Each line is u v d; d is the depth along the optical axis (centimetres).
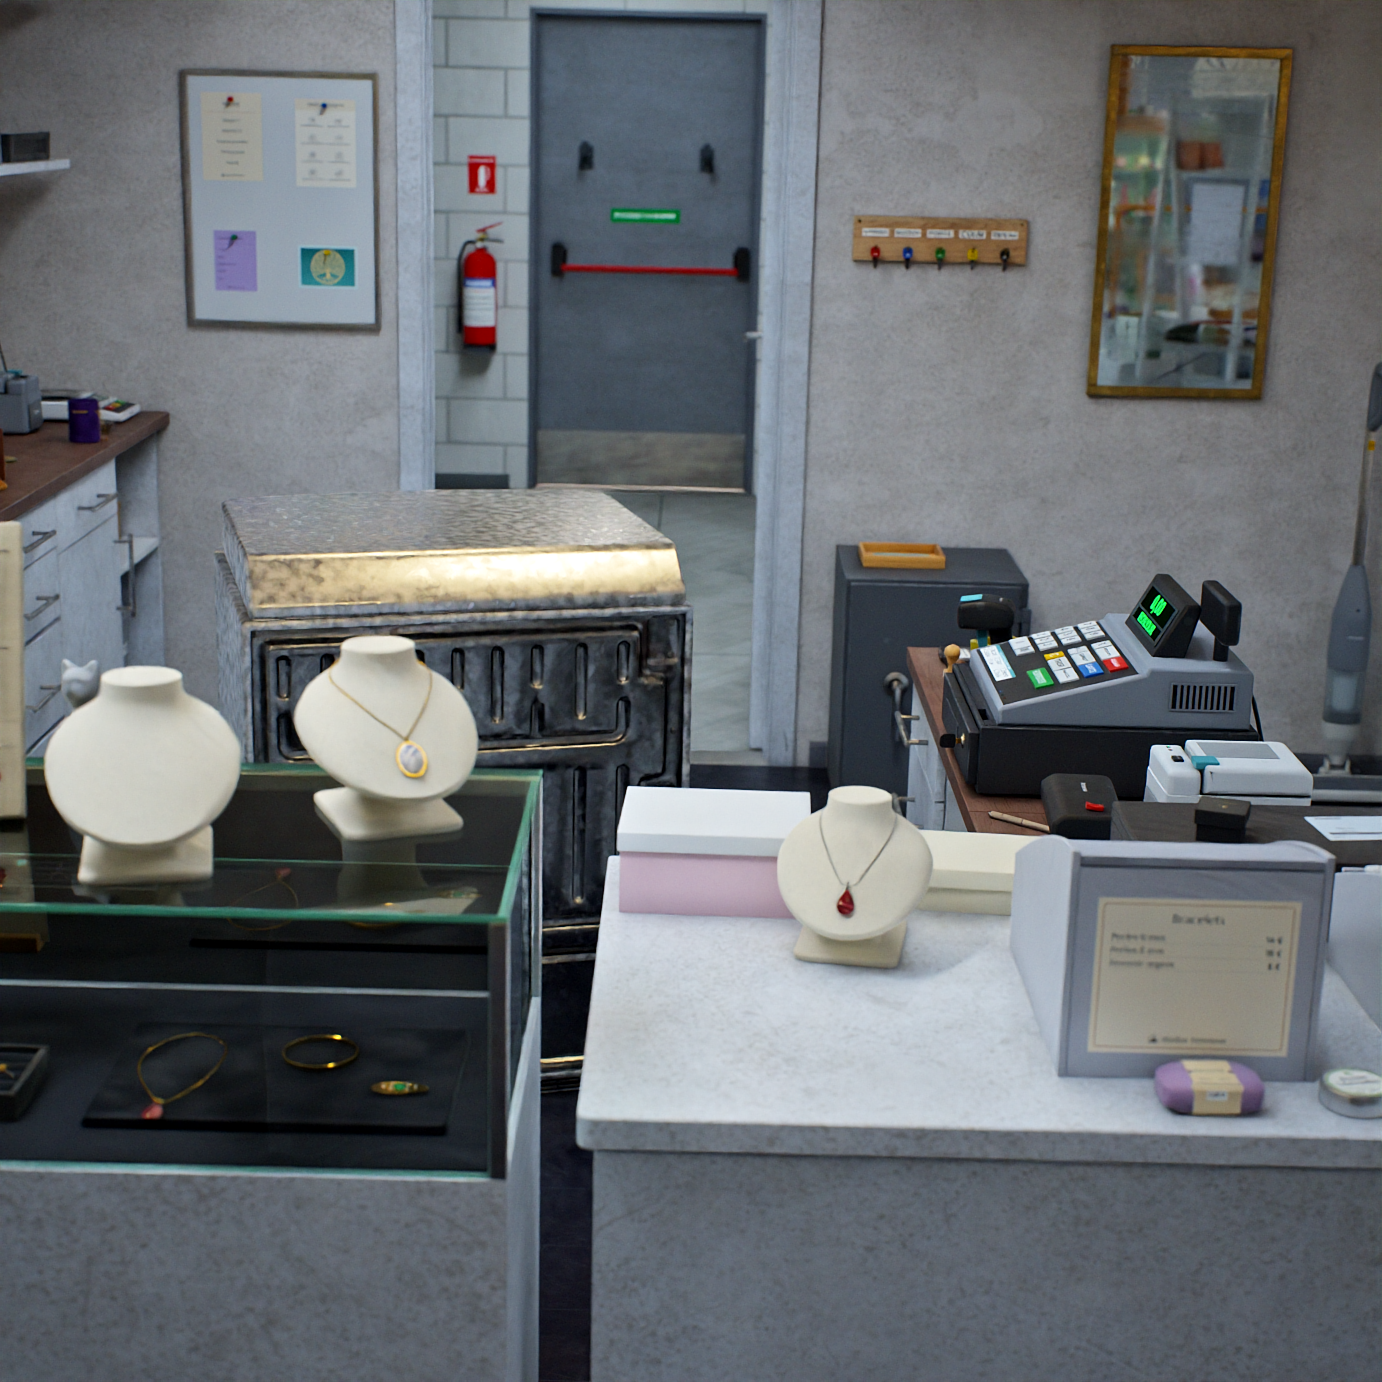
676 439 986.7
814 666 580.8
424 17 540.6
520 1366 194.8
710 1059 191.9
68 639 482.6
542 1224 346.3
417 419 563.5
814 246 552.9
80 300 557.5
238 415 564.8
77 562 488.2
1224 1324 192.3
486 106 943.5
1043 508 569.5
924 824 390.8
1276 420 563.3
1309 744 585.3
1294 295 555.2
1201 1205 189.4
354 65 542.4
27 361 561.6
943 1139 180.8
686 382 980.3
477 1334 177.4
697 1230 190.3
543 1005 385.6
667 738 380.0
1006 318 557.1
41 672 463.1
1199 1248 190.5
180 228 552.8
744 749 601.5
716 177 957.4
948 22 538.8
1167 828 229.3
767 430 577.6
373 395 563.2
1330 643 567.0
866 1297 191.9
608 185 958.6
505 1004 170.0
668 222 962.4
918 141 546.1
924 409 563.2
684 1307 192.3
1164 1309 192.0
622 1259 191.1
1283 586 574.4
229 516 390.3
